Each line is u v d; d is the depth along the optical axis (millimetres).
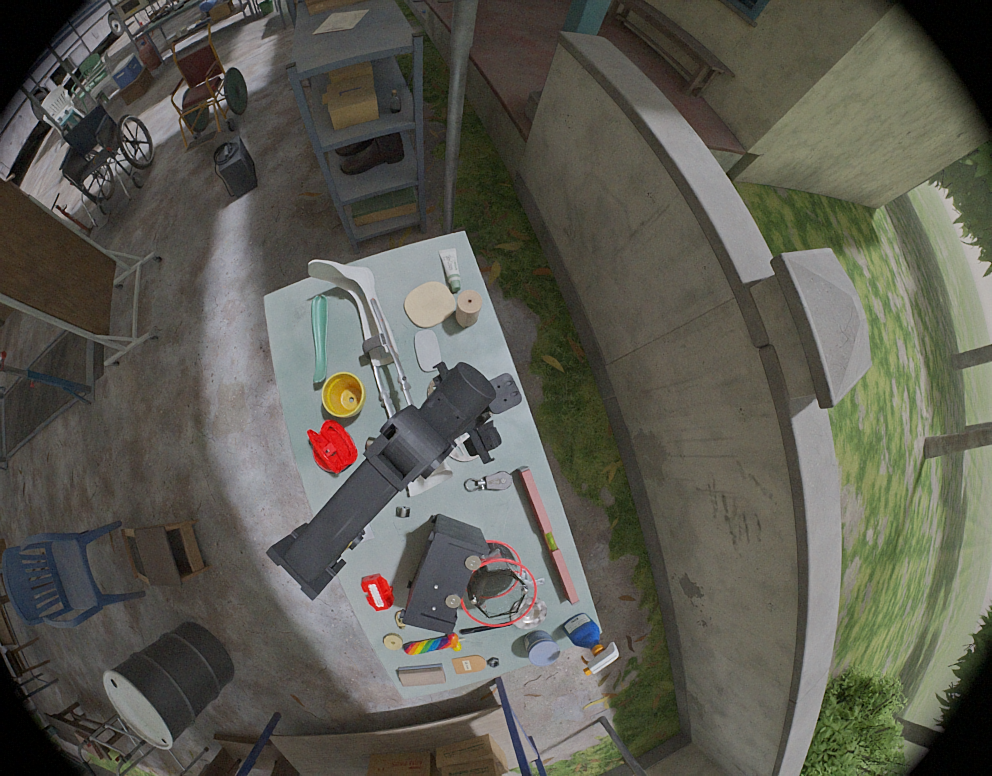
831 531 639
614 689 1502
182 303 1505
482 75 1558
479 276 941
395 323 892
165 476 1355
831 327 510
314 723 1239
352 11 668
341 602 1423
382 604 737
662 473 1367
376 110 927
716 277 802
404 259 921
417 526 825
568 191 1355
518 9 1781
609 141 966
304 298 868
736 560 963
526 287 1773
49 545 703
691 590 1284
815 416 673
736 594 968
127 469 1301
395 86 1009
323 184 1727
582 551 1618
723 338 848
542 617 818
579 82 925
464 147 1883
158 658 783
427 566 626
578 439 1697
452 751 1096
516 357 1717
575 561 861
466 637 792
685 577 1323
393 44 644
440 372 545
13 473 924
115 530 1208
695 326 949
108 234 1440
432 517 833
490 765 979
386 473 359
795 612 662
